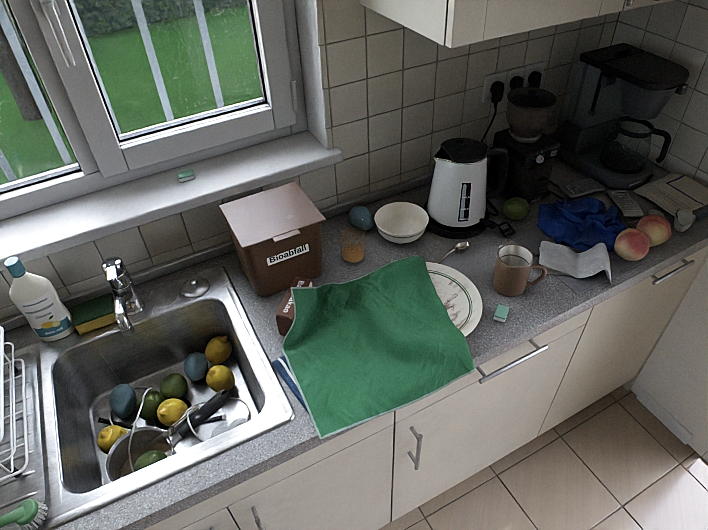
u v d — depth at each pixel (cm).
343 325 109.5
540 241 129.3
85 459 101.5
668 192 137.6
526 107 124.0
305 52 119.4
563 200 140.7
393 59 121.3
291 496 111.5
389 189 144.5
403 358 103.3
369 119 128.7
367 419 94.5
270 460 89.6
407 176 147.2
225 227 127.9
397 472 132.3
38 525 80.8
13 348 100.4
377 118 129.7
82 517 82.0
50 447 91.4
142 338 116.8
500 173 130.8
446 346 102.4
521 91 130.0
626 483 170.5
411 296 115.4
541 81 149.6
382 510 145.2
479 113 145.6
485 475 175.7
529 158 129.2
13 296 100.1
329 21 108.1
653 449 179.1
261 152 129.0
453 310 112.3
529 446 182.8
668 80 122.3
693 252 128.9
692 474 171.2
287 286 119.2
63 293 116.9
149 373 123.5
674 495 166.3
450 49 127.3
